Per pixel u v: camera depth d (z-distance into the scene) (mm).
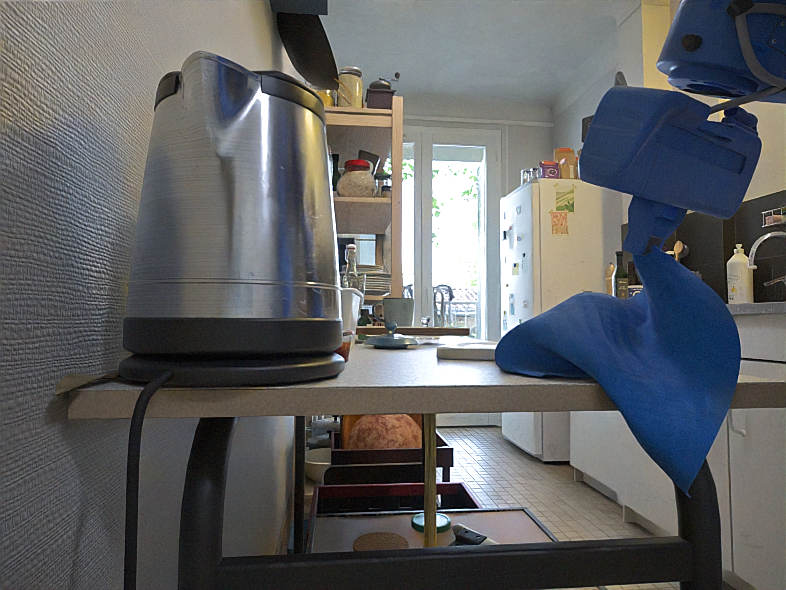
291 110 362
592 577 389
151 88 475
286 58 1782
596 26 2939
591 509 2177
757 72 350
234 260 326
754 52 355
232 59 847
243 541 1012
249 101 345
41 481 302
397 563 373
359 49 3202
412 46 3164
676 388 353
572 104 3732
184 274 323
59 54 316
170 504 546
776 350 1332
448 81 3625
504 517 984
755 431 1395
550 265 2896
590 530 1957
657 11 2559
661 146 371
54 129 311
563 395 352
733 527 1467
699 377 362
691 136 390
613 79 3187
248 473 1064
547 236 2904
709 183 424
